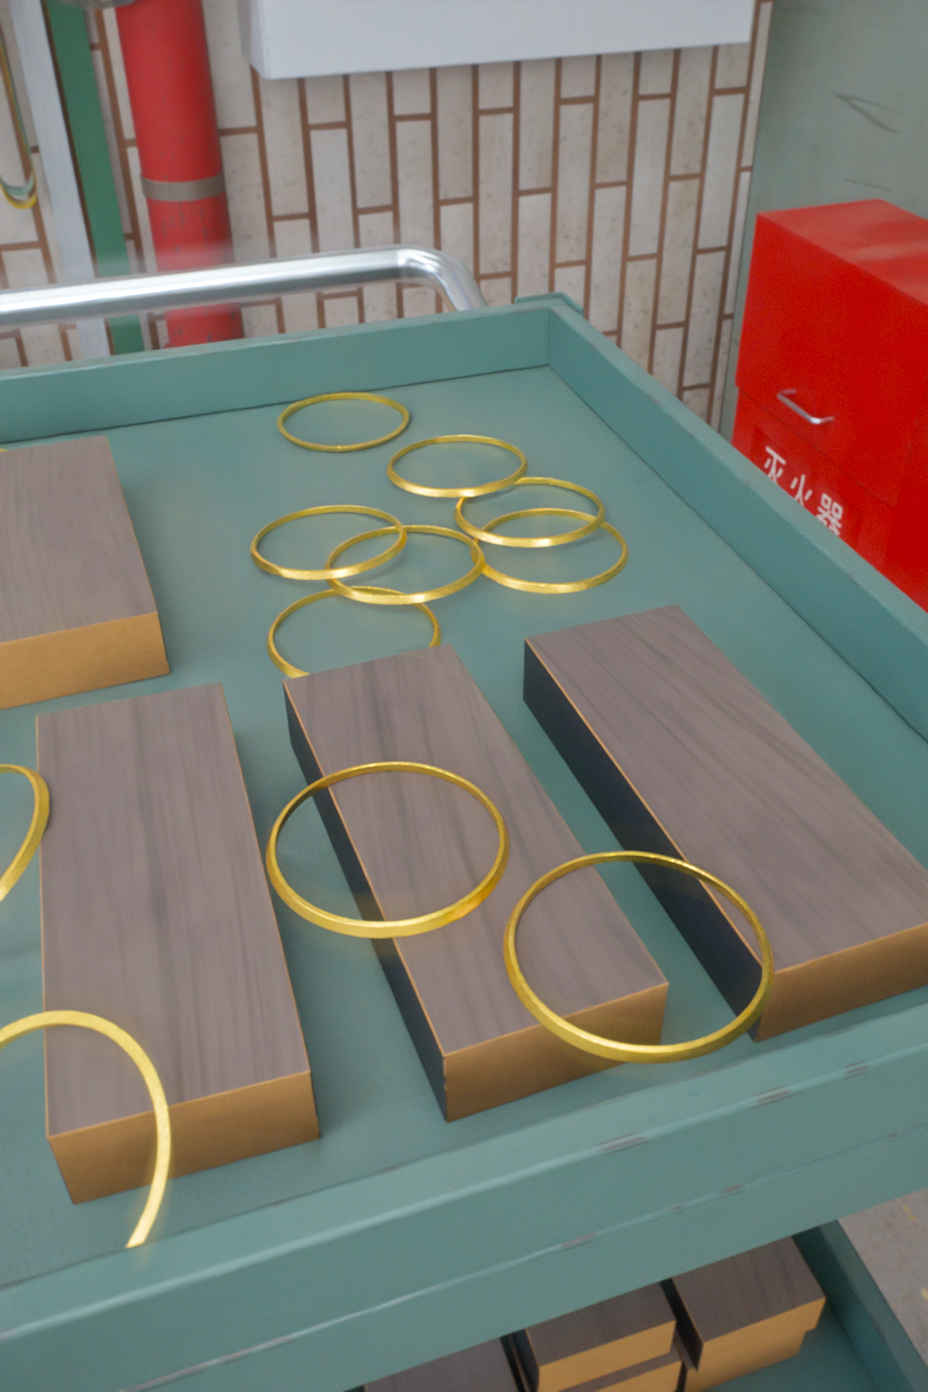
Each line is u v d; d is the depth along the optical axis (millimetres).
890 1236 1099
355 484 573
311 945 347
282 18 1558
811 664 452
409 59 1634
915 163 1702
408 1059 315
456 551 522
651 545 524
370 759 369
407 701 392
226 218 1753
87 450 543
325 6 1566
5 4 1623
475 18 1631
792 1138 279
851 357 1579
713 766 364
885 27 1705
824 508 1720
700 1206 284
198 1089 277
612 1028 302
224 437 616
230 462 594
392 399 643
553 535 532
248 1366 261
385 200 1932
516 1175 252
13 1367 232
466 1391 497
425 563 515
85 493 510
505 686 444
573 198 2027
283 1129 290
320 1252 243
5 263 1809
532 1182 253
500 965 304
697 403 2344
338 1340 267
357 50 1608
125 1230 279
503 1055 291
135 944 312
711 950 330
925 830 381
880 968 318
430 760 368
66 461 535
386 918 318
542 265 2079
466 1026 290
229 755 372
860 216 1702
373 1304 262
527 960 306
